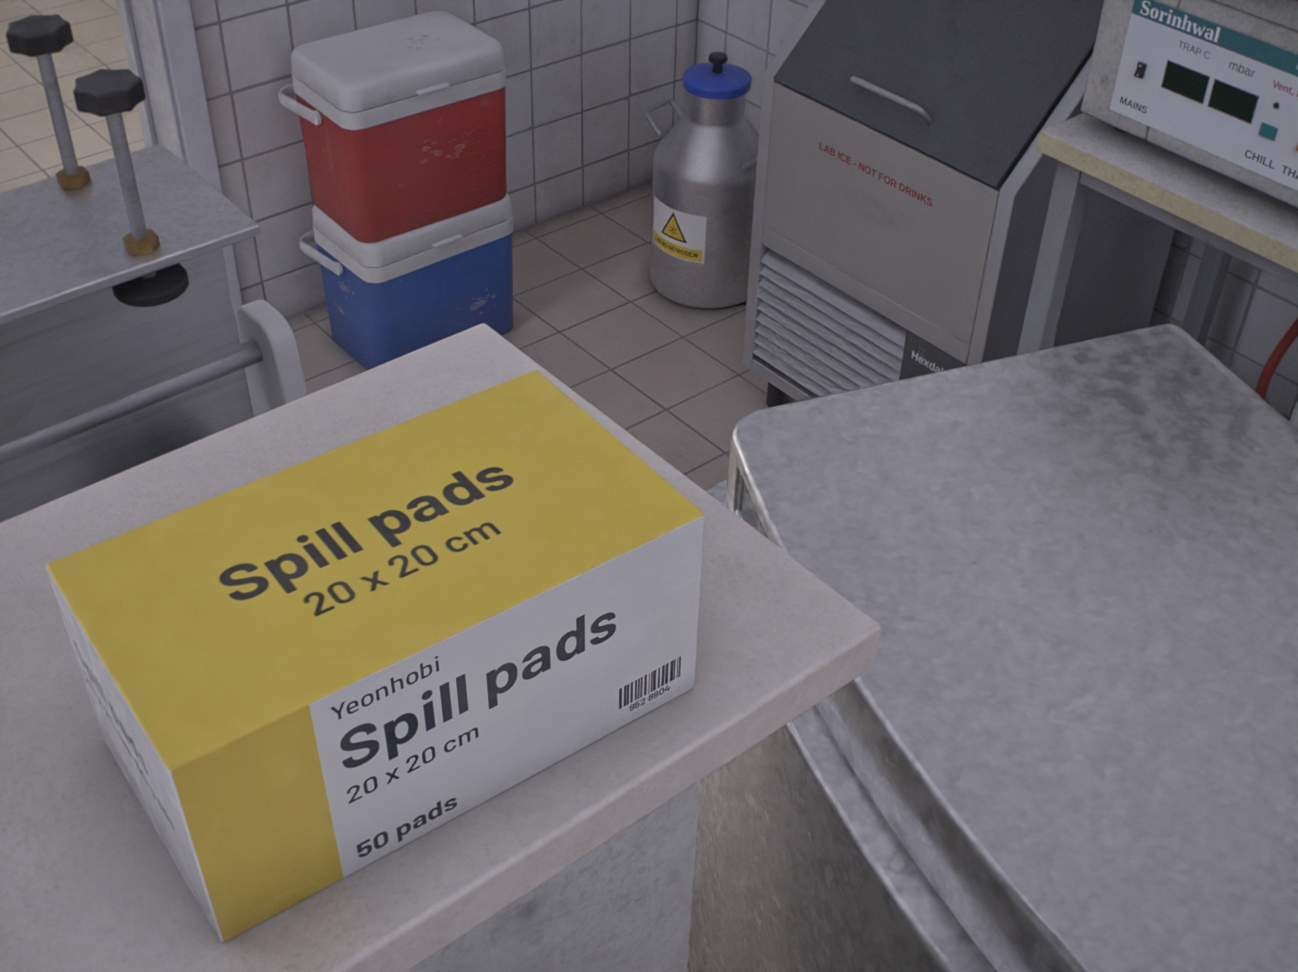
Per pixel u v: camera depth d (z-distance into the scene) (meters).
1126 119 2.027
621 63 3.548
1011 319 2.453
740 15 3.507
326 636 0.505
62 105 0.921
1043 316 2.257
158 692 0.483
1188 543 1.274
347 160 2.774
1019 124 2.277
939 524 1.288
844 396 1.436
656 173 3.213
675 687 0.614
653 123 3.241
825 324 2.748
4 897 0.534
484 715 0.543
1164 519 1.299
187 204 0.936
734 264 3.273
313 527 0.549
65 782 0.577
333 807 0.518
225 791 0.479
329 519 0.553
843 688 1.165
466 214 2.999
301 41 2.949
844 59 2.497
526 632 0.532
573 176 3.639
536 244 3.567
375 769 0.521
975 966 1.047
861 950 1.173
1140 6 1.933
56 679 0.620
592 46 3.460
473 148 2.915
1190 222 1.984
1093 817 1.040
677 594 0.578
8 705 0.607
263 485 0.568
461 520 0.554
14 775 0.579
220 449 0.746
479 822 0.567
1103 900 0.985
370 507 0.559
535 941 0.832
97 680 0.528
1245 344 2.761
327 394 0.785
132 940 0.521
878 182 2.480
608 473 0.578
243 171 3.020
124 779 0.579
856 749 1.166
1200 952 0.953
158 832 0.553
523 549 0.542
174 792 0.466
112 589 0.521
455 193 2.949
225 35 2.833
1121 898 0.986
